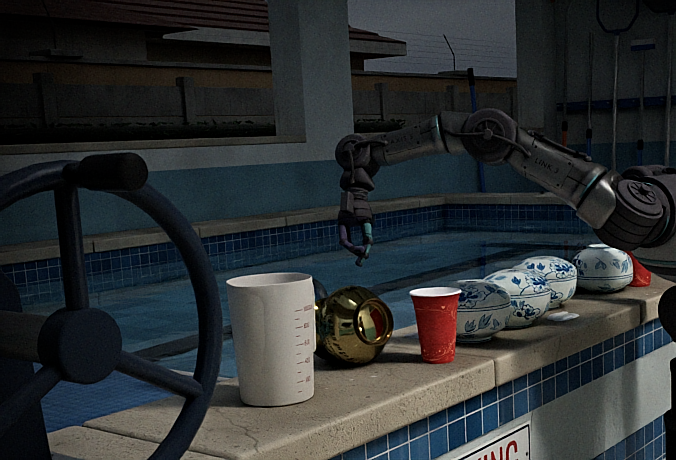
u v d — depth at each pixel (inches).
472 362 59.26
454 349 59.74
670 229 59.03
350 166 61.17
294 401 51.29
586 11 283.01
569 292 75.08
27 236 155.86
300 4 202.72
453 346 59.52
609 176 58.23
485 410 61.21
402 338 67.43
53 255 147.76
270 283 54.04
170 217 36.24
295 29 203.52
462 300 63.23
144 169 31.09
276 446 45.03
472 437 60.17
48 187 32.23
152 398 69.08
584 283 81.46
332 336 57.84
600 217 57.86
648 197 57.64
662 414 85.00
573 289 75.44
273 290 49.72
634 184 58.17
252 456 43.81
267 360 50.45
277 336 50.25
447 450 58.02
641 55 270.78
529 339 65.29
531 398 65.86
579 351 69.61
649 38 273.41
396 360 60.69
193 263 37.46
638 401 80.65
